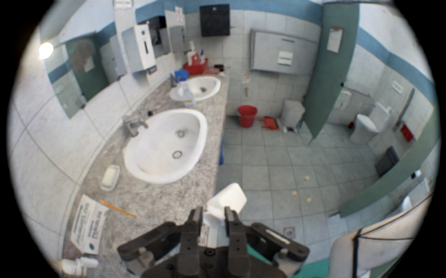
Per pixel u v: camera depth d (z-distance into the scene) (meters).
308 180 1.193
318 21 0.837
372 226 0.102
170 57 0.971
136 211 0.328
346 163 1.273
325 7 0.636
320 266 0.207
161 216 0.328
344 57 0.712
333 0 0.447
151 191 0.388
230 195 0.175
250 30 1.122
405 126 0.527
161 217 0.326
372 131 1.144
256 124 1.891
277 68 1.327
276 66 1.311
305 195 1.076
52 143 0.163
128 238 0.253
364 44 0.752
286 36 1.026
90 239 0.171
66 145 0.229
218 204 0.148
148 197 0.371
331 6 0.542
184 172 0.435
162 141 0.718
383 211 0.584
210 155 0.504
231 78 1.605
